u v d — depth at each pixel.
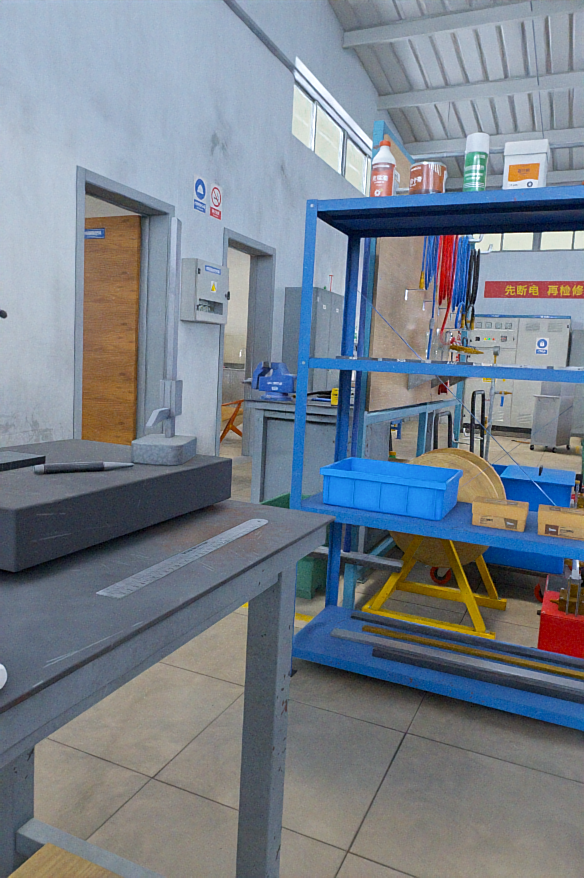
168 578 0.628
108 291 5.096
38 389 3.861
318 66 7.069
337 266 8.183
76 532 0.653
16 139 3.543
